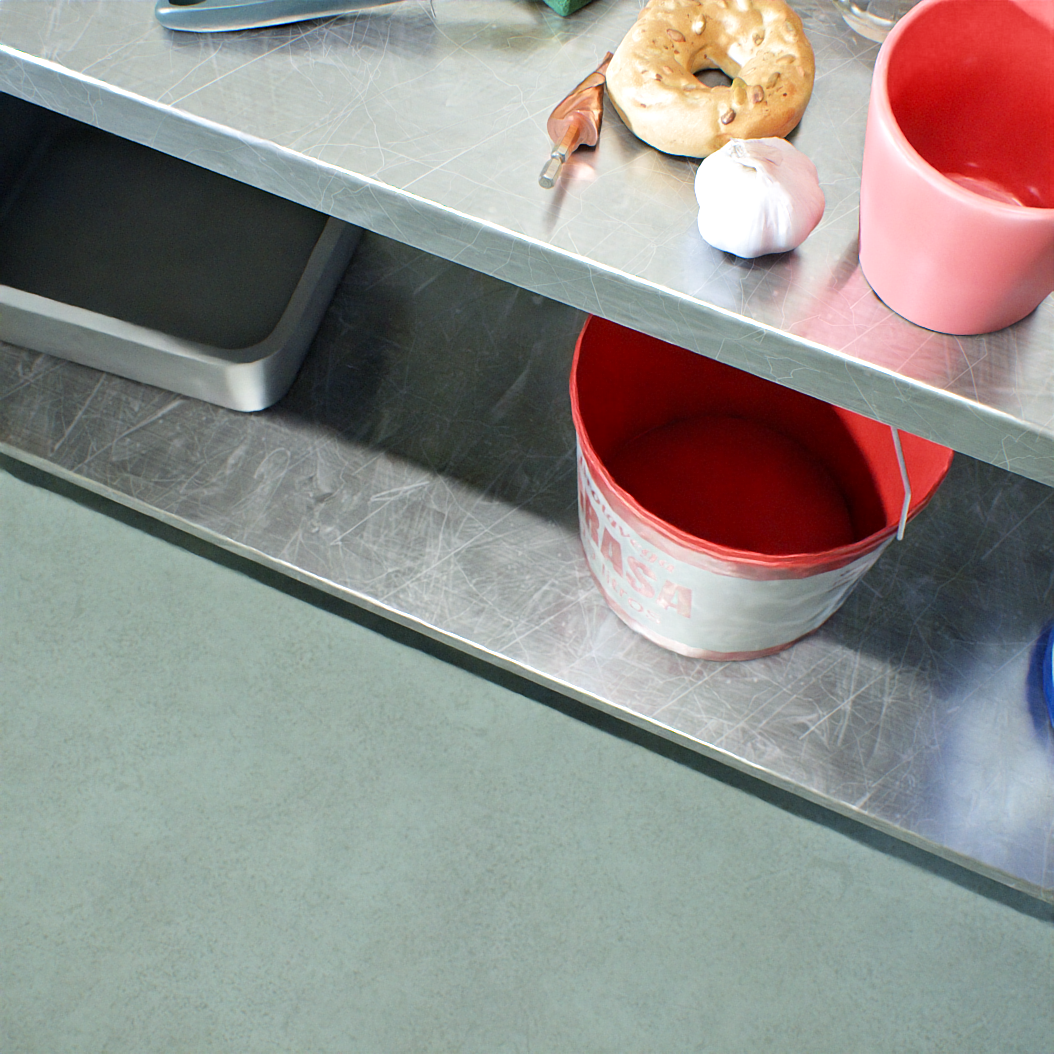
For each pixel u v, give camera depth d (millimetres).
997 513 1216
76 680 1389
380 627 1412
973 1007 1257
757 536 1203
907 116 541
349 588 1187
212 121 601
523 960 1275
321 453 1242
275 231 1340
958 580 1190
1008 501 1221
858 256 570
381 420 1256
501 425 1254
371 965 1273
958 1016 1254
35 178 1367
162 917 1291
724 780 1345
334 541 1205
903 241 508
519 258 585
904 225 500
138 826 1327
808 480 1226
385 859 1313
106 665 1395
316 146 594
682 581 1009
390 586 1188
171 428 1253
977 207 464
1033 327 555
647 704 1143
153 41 619
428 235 599
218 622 1415
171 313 1300
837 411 1168
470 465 1237
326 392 1269
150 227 1342
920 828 1100
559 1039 1246
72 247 1332
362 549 1202
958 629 1171
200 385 1219
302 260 1325
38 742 1362
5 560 1444
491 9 627
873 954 1277
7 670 1393
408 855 1315
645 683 1151
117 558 1445
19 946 1280
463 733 1365
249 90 607
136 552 1448
